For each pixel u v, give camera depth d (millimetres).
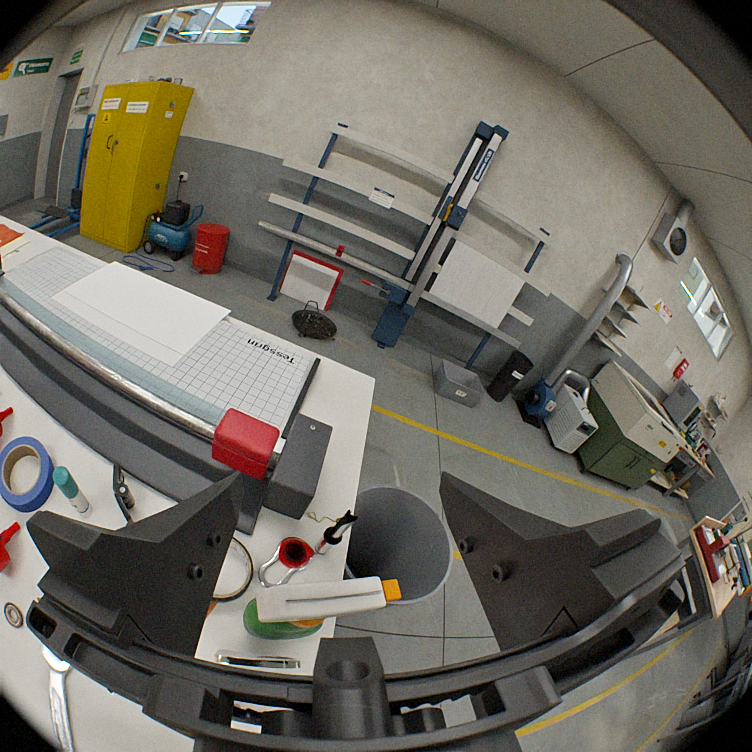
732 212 960
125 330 478
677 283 2135
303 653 261
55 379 337
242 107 1820
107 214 1916
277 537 374
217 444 358
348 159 2095
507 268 2298
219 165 2137
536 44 1123
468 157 1862
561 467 2514
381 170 2129
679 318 2343
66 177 1986
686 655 828
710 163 813
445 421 2301
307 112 1866
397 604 596
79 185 2092
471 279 2369
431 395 2489
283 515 404
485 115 1744
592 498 2339
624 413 2284
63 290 448
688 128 744
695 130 692
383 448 1833
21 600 98
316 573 356
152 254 2322
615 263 2225
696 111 531
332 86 1722
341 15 1281
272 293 2554
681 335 2448
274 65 1588
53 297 419
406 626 1037
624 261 2088
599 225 2068
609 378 2626
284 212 2390
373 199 2118
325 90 1745
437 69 1560
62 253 524
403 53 1501
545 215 2138
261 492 412
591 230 2113
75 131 1629
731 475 2659
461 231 2345
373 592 171
